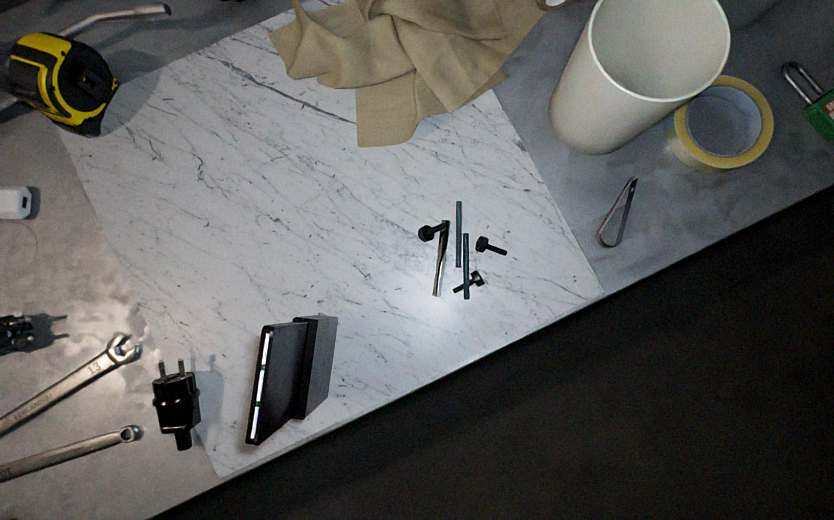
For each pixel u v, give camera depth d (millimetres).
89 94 433
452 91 453
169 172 459
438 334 445
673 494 1249
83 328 446
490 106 467
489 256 452
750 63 474
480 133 464
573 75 376
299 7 444
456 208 452
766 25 478
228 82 468
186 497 432
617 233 457
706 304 1298
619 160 464
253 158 461
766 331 1292
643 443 1262
